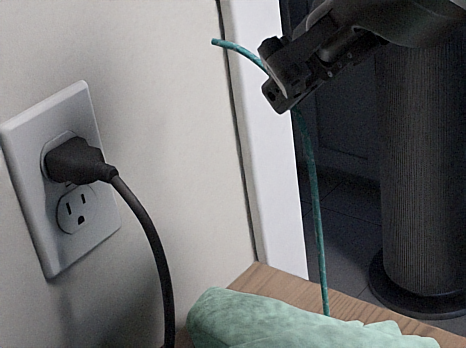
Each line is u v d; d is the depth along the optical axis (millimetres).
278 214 676
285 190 676
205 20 555
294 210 697
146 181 545
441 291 1749
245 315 543
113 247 532
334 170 2278
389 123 1577
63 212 476
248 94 598
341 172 2266
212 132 595
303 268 736
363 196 2201
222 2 559
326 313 557
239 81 590
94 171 443
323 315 549
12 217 450
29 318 480
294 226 704
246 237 668
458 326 1727
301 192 2241
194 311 572
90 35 468
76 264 505
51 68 449
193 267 615
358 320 586
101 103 491
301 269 734
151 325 587
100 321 538
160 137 546
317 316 540
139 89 517
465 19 353
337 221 2107
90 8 463
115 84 497
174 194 574
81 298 516
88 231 501
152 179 550
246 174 638
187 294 617
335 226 2088
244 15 570
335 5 363
